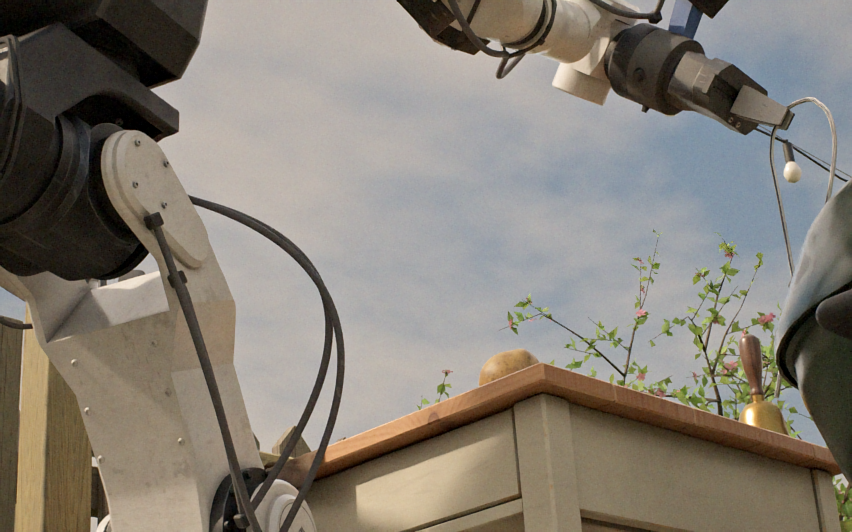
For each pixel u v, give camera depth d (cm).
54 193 119.3
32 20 127.4
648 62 157.8
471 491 144.2
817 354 125.5
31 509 189.4
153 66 138.2
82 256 125.7
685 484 152.7
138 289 134.3
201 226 131.0
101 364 129.8
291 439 127.8
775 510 163.4
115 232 123.8
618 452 146.5
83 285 138.9
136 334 128.1
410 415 149.8
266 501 129.2
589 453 143.1
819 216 130.6
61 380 196.2
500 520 140.8
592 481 141.9
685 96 154.6
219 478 130.3
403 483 151.6
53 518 187.9
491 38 146.4
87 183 121.2
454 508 145.3
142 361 128.2
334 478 159.7
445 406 146.4
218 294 132.7
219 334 133.8
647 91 158.7
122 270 131.0
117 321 129.4
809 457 167.8
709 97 151.0
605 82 165.9
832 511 171.1
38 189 118.4
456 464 146.7
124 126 137.1
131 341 128.4
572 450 140.4
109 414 130.1
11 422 224.2
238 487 124.2
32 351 199.7
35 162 116.9
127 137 123.8
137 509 129.8
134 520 129.8
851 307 112.0
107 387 129.8
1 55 115.6
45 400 193.8
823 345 124.3
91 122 136.0
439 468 148.3
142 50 131.0
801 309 124.9
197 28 135.7
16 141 114.5
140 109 130.9
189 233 128.9
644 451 149.6
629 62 159.4
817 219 130.9
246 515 126.0
